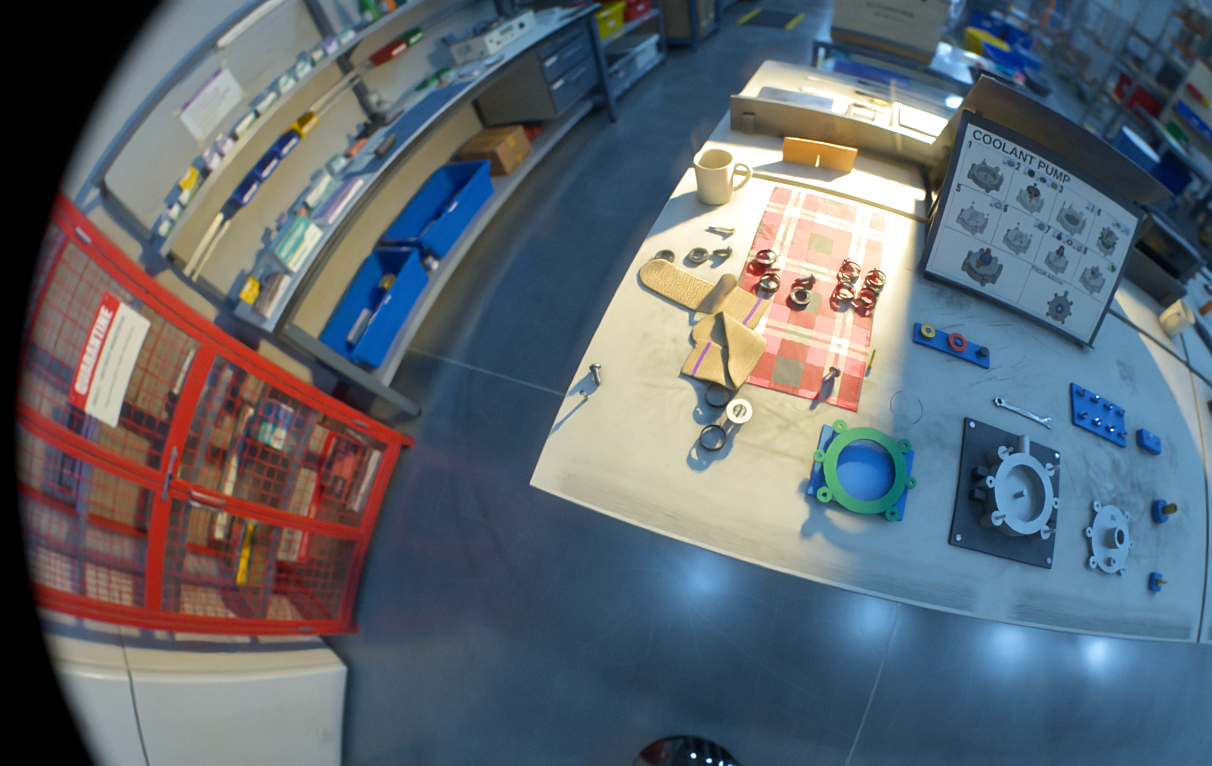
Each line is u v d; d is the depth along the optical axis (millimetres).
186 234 414
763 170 781
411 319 1497
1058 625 475
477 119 1775
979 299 666
